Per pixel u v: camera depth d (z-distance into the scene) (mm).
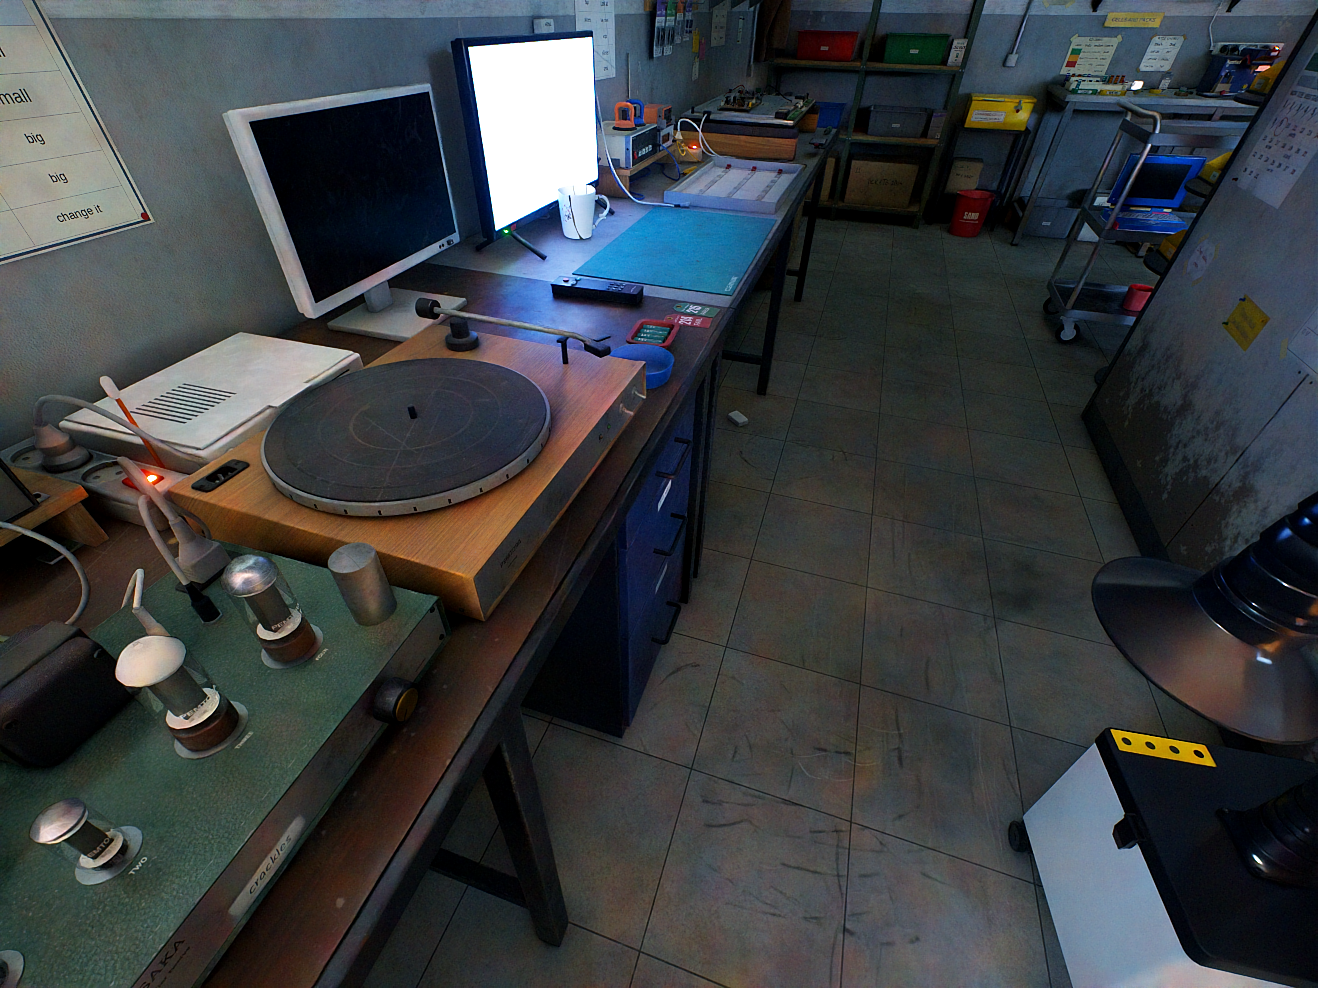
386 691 433
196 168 833
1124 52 3864
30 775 374
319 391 675
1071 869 986
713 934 1040
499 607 561
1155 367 1953
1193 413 1704
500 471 572
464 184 1378
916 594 1653
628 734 1316
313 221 832
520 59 1190
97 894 326
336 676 430
